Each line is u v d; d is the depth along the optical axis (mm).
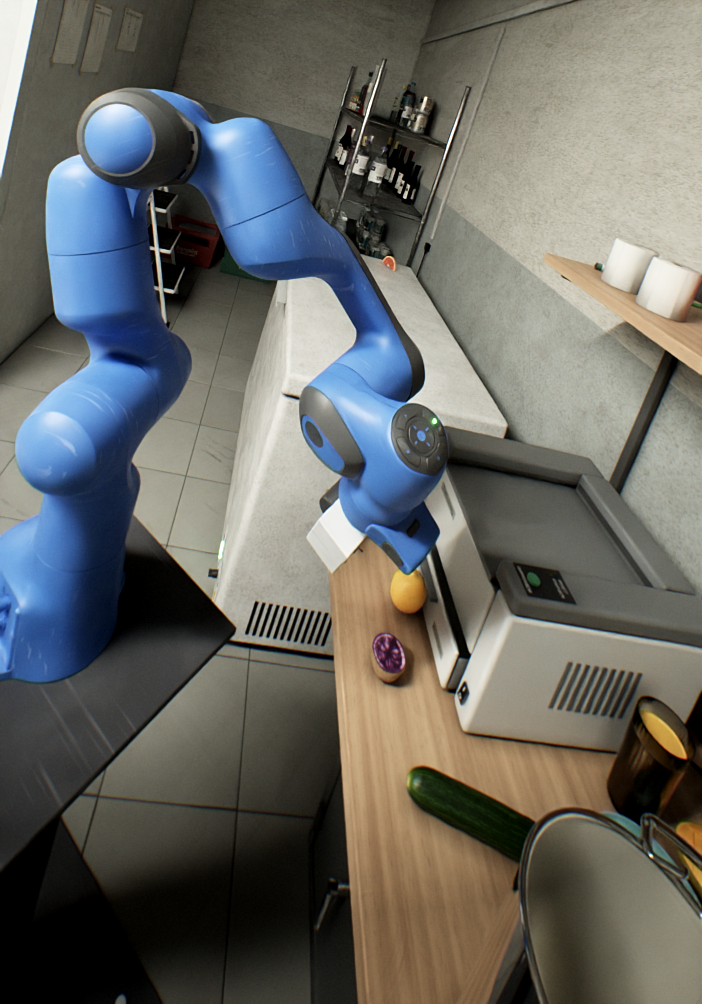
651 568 820
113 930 930
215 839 1086
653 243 1206
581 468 1032
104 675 641
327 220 3386
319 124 4179
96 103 504
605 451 1172
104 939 918
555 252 1576
